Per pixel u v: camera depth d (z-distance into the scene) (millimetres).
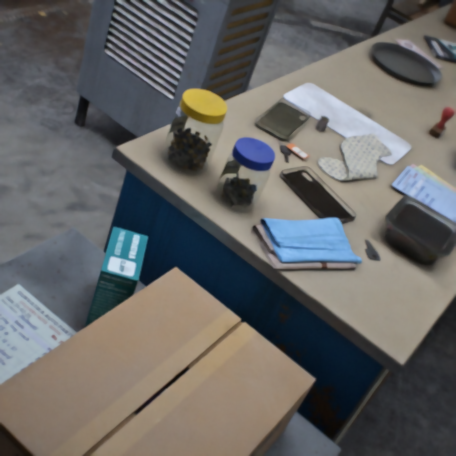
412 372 2354
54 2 3547
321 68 1715
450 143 1624
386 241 1246
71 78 3065
